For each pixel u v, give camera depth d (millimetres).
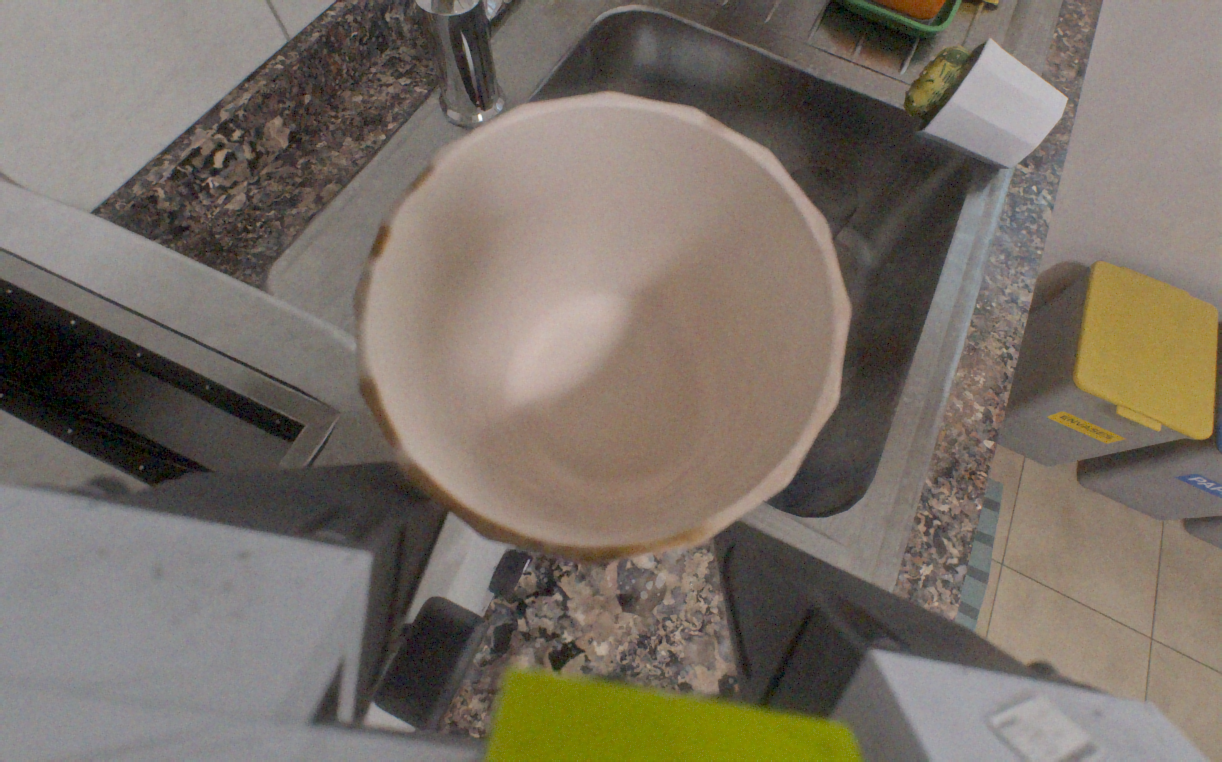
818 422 91
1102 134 998
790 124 558
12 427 154
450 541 194
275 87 405
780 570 100
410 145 443
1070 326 1129
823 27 540
